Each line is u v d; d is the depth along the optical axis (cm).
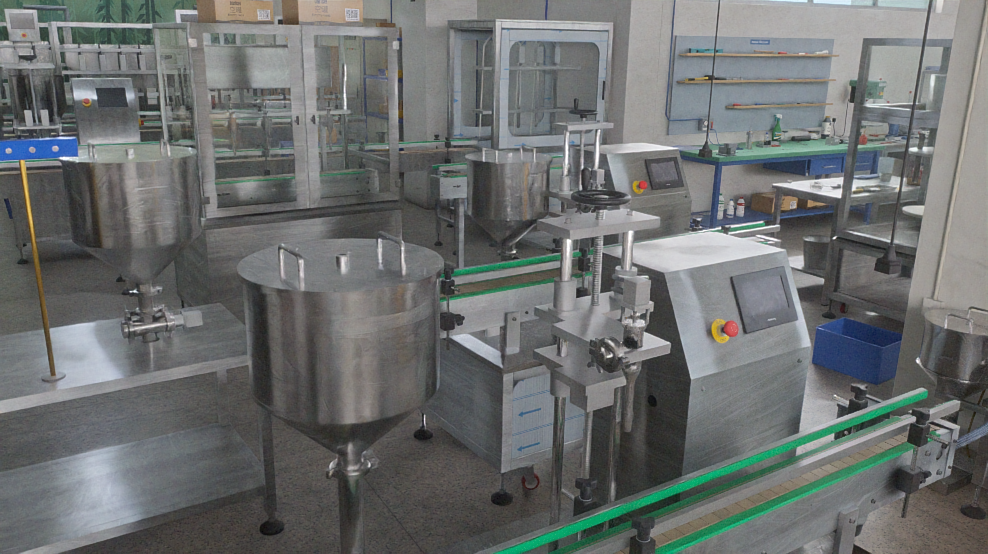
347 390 141.7
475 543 214.0
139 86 946.4
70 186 262.8
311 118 469.0
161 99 497.5
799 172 786.2
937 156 375.9
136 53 936.1
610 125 354.3
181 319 297.2
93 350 284.4
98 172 257.0
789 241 771.9
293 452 366.3
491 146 711.0
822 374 463.2
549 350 181.0
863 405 222.0
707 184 817.0
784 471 187.2
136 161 258.7
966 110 361.7
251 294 143.3
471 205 352.7
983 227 361.8
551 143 735.5
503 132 708.7
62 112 678.3
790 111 840.5
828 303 583.6
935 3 924.8
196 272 485.1
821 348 472.5
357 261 154.0
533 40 699.7
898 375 407.6
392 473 350.2
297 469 352.1
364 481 343.6
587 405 164.9
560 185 354.5
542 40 703.9
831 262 573.5
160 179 264.2
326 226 491.5
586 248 328.2
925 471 215.5
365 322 139.1
